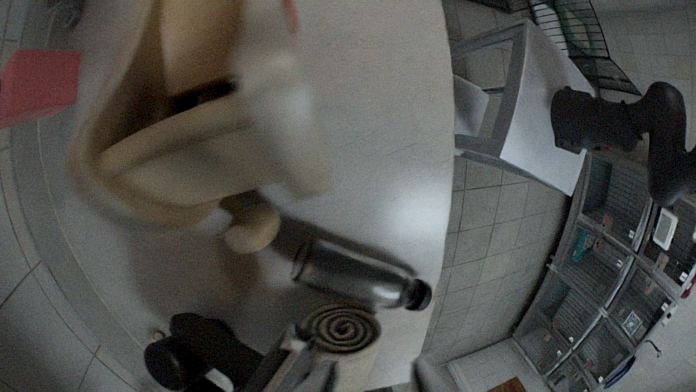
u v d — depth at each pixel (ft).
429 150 0.721
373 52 0.586
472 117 2.740
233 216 0.620
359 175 0.735
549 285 5.045
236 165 0.226
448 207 0.813
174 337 0.631
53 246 0.599
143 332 0.991
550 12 2.401
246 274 0.851
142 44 0.217
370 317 0.865
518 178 4.101
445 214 0.823
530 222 4.631
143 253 0.779
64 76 0.363
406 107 0.660
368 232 0.821
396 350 1.174
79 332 0.623
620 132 0.610
